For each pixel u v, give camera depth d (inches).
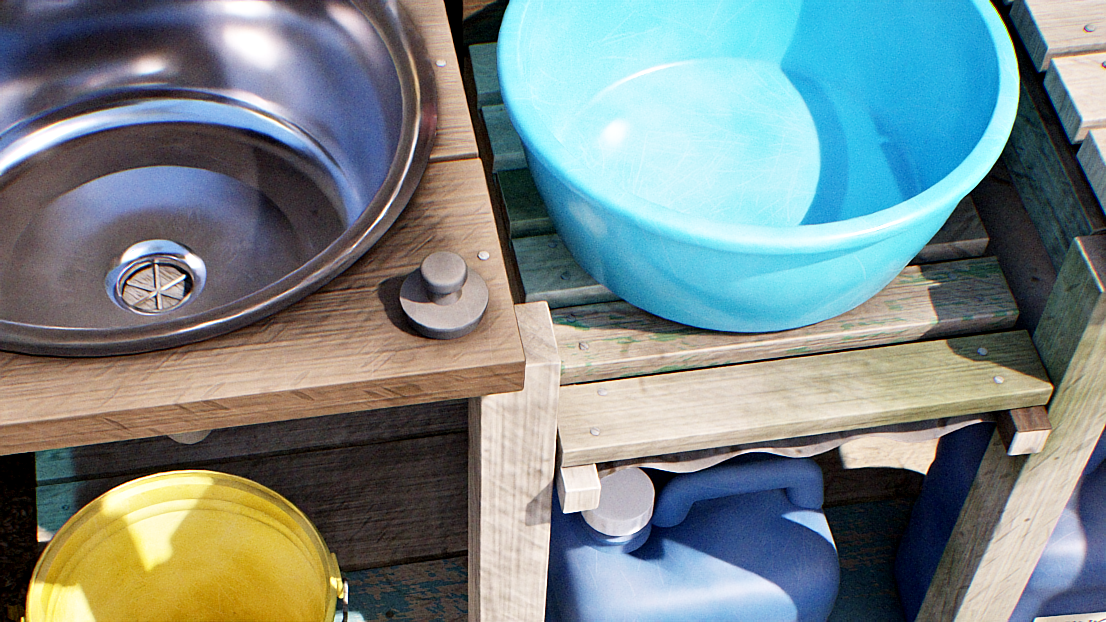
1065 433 46.75
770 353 46.08
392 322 39.78
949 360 45.37
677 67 50.83
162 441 73.63
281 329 39.66
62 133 50.47
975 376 45.10
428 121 43.00
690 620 57.65
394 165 42.25
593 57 49.41
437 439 73.74
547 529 46.58
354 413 74.46
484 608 49.49
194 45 49.58
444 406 74.68
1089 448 47.56
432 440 73.71
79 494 72.13
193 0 48.51
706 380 44.98
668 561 57.96
